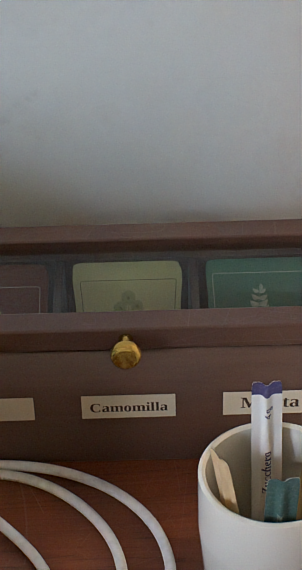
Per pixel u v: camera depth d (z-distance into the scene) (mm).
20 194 848
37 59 795
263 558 674
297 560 676
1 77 801
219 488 682
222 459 656
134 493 774
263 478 721
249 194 857
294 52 801
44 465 784
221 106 820
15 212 856
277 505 660
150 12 781
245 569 682
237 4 781
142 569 732
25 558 739
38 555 732
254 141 835
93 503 769
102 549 743
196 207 861
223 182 851
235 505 675
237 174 848
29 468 785
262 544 668
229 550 681
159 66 802
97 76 803
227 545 680
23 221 860
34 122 819
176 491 775
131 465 791
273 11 785
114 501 770
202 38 793
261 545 669
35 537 751
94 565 735
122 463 793
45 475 786
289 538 665
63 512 764
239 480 733
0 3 773
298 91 816
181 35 791
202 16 784
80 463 793
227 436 709
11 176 840
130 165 840
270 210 865
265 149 839
